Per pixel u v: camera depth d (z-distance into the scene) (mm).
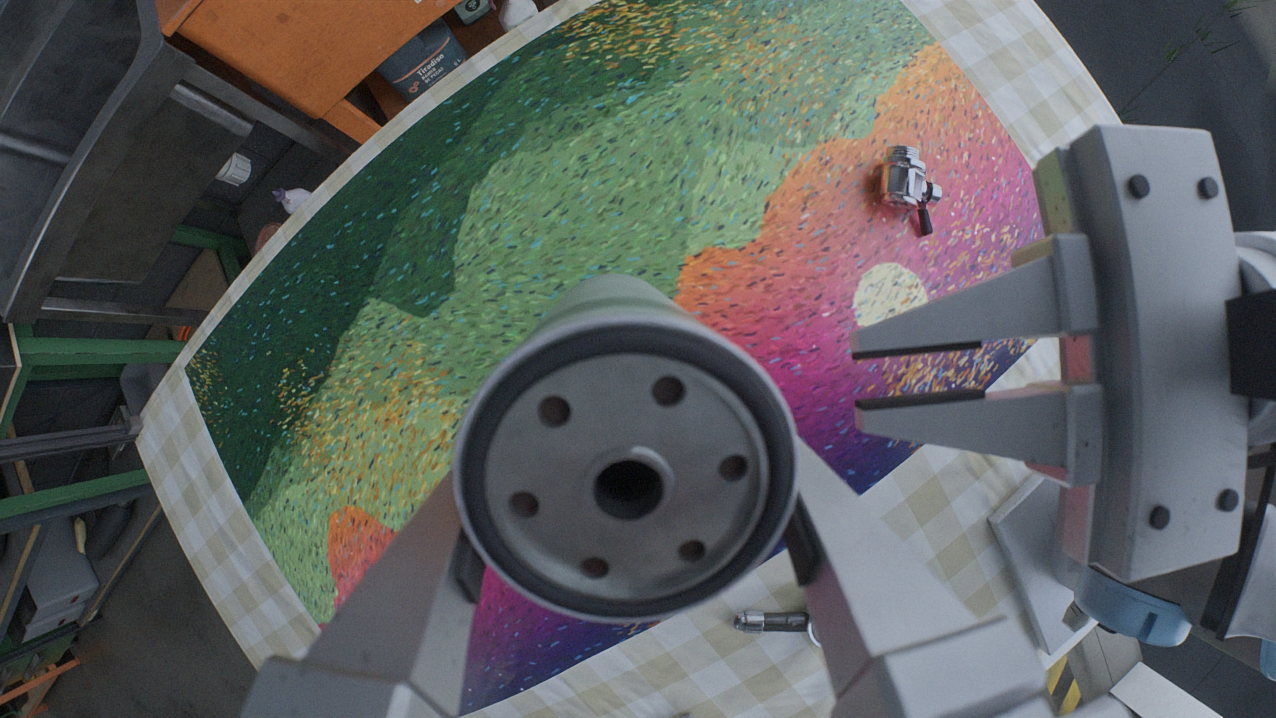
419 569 63
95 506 823
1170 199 66
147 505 1151
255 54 396
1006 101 316
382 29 508
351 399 353
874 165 325
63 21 343
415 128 346
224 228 1091
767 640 336
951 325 91
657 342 63
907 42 320
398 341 349
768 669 337
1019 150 316
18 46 325
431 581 61
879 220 326
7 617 725
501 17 812
